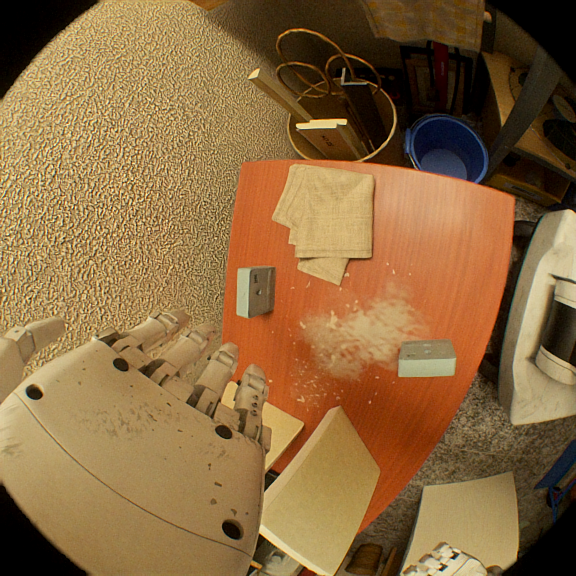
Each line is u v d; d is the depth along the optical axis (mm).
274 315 349
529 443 542
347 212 260
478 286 220
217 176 397
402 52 411
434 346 231
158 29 145
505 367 437
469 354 232
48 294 182
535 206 505
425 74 460
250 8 239
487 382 679
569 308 237
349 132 424
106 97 160
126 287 296
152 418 53
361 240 261
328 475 224
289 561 644
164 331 112
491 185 588
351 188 251
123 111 196
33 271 156
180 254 376
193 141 323
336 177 255
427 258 245
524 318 375
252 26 280
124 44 123
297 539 141
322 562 130
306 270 314
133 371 65
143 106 218
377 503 311
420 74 470
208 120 330
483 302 218
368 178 246
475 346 227
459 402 240
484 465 666
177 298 391
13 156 79
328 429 272
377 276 276
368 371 296
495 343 658
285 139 540
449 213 225
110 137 199
